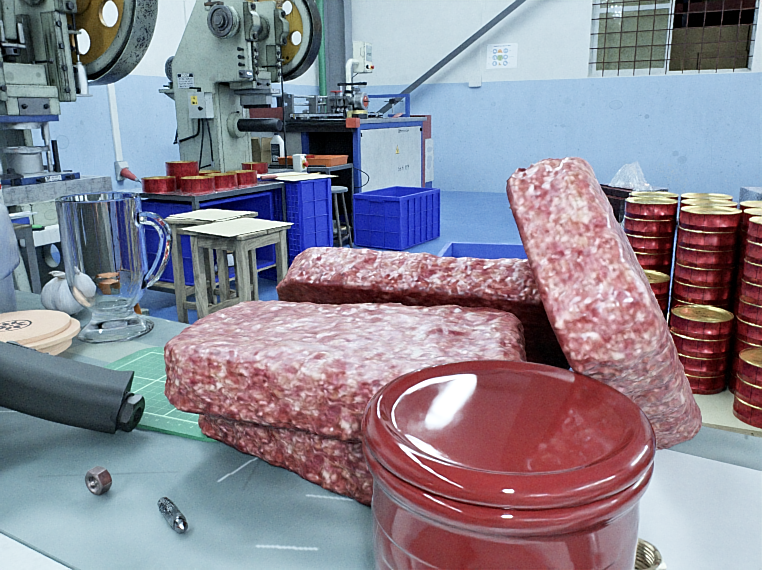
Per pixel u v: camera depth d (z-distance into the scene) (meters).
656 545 0.326
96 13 2.982
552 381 0.275
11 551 0.330
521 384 0.273
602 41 7.200
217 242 2.528
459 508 0.204
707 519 0.346
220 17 3.846
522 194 0.294
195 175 3.417
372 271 0.457
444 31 7.770
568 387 0.269
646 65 7.083
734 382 1.915
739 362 1.762
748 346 1.855
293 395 0.354
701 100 6.859
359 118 4.857
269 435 0.399
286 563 0.317
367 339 0.377
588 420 0.241
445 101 7.966
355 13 8.162
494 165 7.909
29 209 2.646
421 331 0.384
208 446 0.431
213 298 3.174
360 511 0.358
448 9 7.690
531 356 0.460
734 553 0.319
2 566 0.319
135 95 5.421
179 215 2.917
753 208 2.033
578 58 7.245
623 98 7.157
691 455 0.409
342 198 4.308
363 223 4.816
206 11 4.006
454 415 0.247
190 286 3.298
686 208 2.085
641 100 7.090
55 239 2.684
